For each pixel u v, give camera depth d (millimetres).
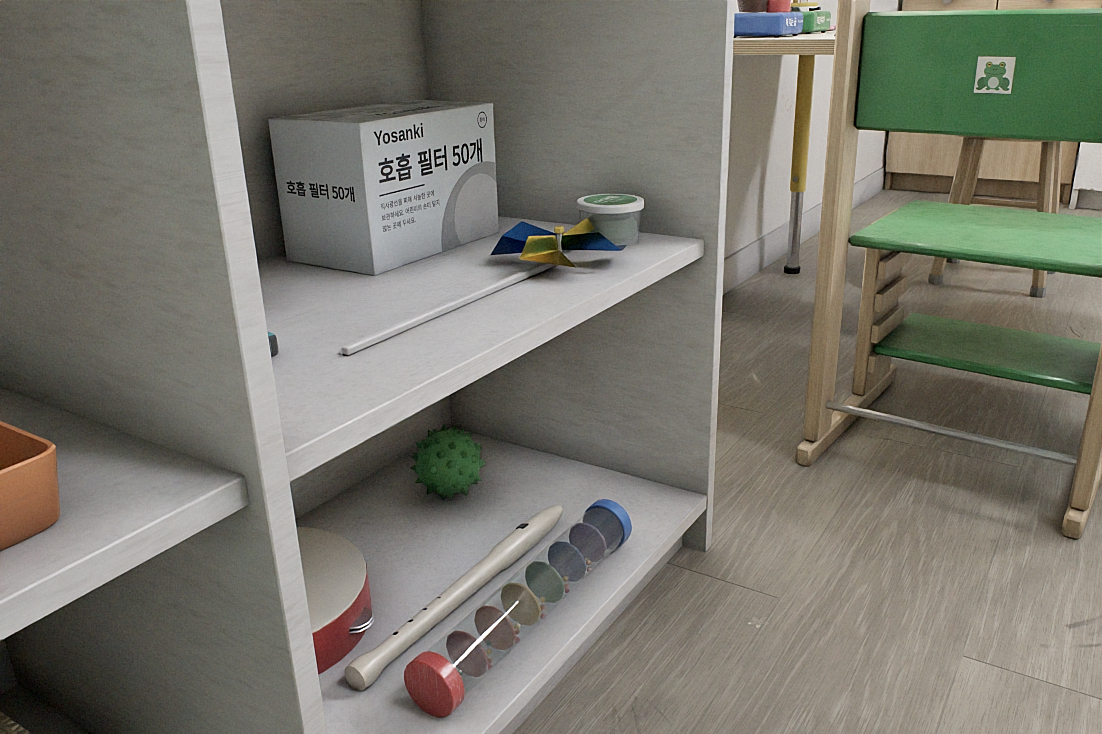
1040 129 1016
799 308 1947
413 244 885
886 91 1103
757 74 2021
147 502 456
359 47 980
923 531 1110
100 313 508
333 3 939
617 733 812
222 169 419
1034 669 874
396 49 1028
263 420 467
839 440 1350
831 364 1258
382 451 1131
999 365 1304
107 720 691
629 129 957
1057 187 2067
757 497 1198
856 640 922
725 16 864
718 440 1360
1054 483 1212
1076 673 867
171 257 454
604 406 1091
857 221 2721
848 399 1416
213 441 486
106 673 663
